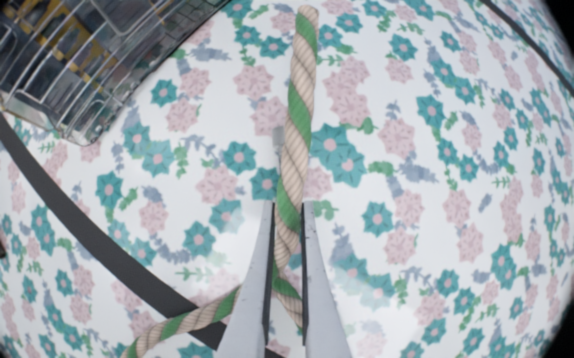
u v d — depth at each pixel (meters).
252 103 0.169
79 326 0.149
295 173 0.111
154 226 0.159
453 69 0.171
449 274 0.151
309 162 0.163
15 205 0.163
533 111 0.166
